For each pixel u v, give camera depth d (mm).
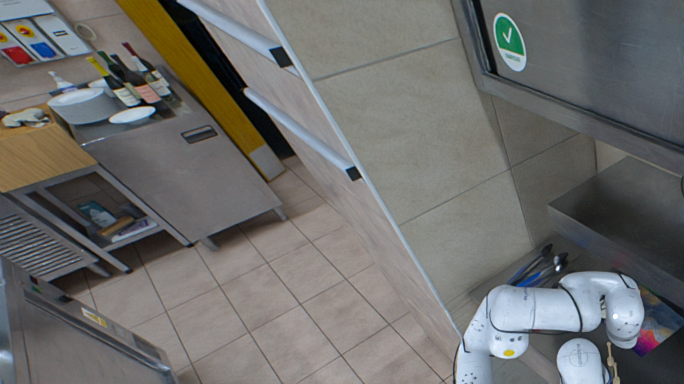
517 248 1474
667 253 1074
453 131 1065
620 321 765
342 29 789
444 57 956
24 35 2369
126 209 2797
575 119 857
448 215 1183
